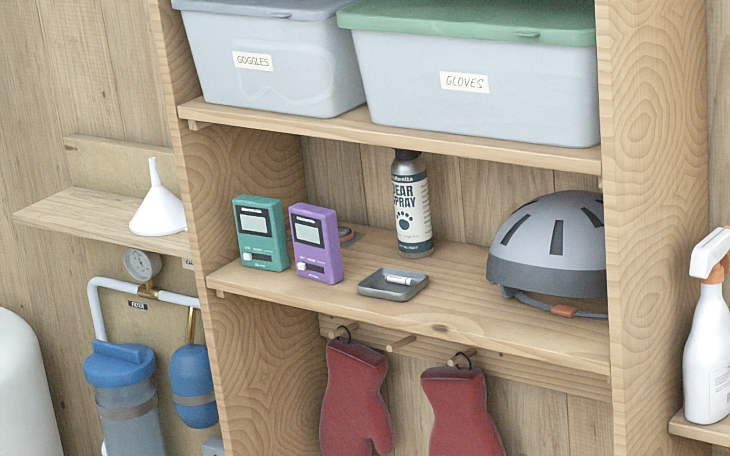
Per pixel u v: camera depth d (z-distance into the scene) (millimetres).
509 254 1928
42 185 2834
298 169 2405
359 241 2328
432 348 2386
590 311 2019
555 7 1846
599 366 1885
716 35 1908
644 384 1925
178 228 2466
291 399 2489
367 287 2153
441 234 2307
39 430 2827
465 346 2343
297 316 2466
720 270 1930
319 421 2567
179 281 2669
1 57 2754
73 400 3056
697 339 1950
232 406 2362
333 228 2151
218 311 2296
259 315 2382
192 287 2655
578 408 2286
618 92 1727
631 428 1913
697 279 2018
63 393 3066
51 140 2765
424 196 2209
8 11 2691
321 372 2548
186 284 2661
